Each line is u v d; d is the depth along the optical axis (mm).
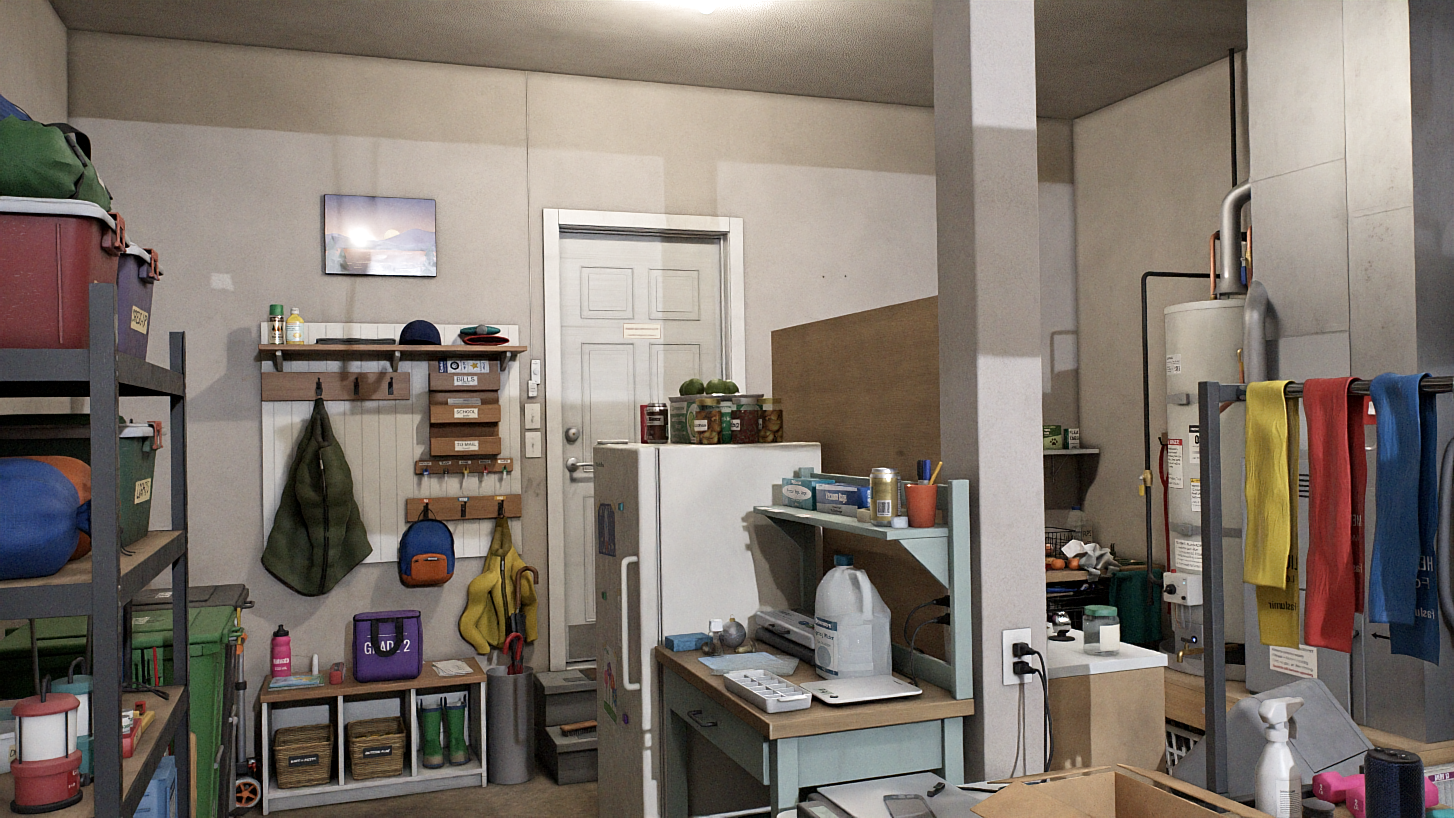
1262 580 1835
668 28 4567
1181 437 4469
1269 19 3996
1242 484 4062
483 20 4440
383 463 4833
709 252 5475
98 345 1824
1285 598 1842
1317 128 3809
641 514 2967
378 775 4474
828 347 3273
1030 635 2363
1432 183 3475
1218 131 5114
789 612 2970
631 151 5250
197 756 3155
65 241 1901
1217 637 1870
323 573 4630
